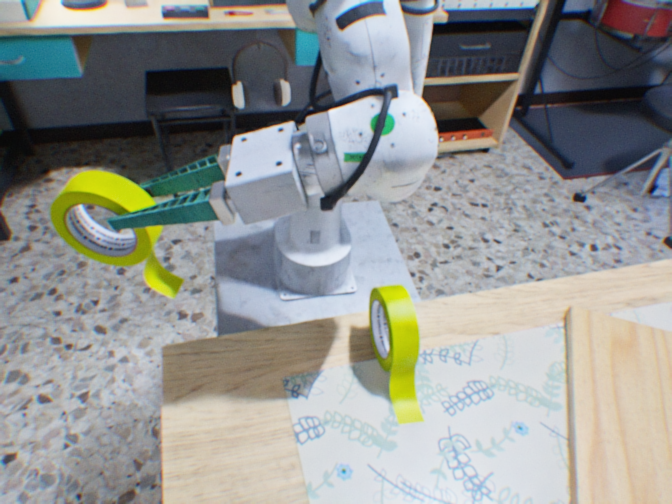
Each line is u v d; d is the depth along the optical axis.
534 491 0.499
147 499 1.167
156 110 1.612
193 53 2.149
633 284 0.729
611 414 0.547
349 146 0.407
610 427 0.536
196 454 0.508
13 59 1.354
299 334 0.626
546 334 0.648
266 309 0.801
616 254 1.913
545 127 2.618
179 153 2.242
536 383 0.593
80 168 2.113
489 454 0.525
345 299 0.826
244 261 0.877
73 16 1.375
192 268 1.723
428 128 0.408
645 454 0.516
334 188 0.425
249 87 2.316
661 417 0.548
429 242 1.898
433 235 1.930
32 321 1.520
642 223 2.067
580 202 2.141
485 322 0.659
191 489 0.482
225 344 0.608
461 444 0.531
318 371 0.587
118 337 1.496
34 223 1.843
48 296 1.595
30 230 1.815
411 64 0.616
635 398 0.564
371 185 0.429
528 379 0.596
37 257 1.718
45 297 1.591
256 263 0.876
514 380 0.594
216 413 0.542
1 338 1.468
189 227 1.879
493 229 1.979
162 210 0.437
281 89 1.581
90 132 2.252
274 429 0.532
